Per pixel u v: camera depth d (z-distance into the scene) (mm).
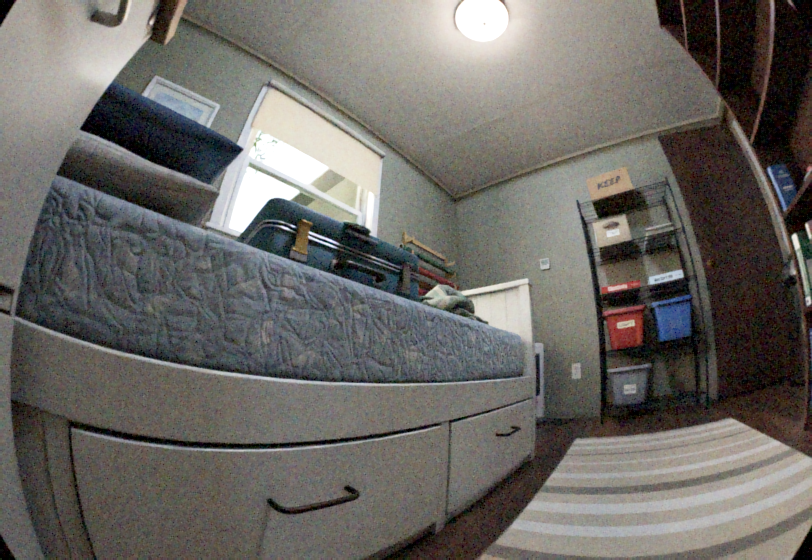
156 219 271
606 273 1905
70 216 171
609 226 1701
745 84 385
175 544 167
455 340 728
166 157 363
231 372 321
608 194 1738
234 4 1044
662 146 1567
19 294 106
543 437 1363
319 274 462
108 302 209
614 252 1773
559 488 653
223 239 348
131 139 301
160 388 223
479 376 801
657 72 1205
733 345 998
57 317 151
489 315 1312
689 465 469
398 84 1806
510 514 560
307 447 344
